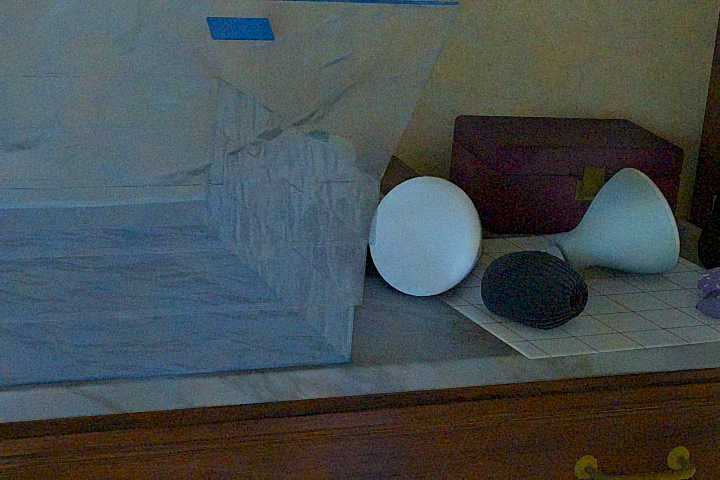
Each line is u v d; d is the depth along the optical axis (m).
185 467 1.185
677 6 1.795
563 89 1.769
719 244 1.505
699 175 1.839
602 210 1.450
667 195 1.618
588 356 1.276
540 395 1.293
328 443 1.227
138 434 1.162
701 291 1.455
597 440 1.327
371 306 1.336
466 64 1.713
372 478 1.252
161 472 1.179
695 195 1.847
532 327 1.318
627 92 1.802
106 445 1.155
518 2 1.716
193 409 1.164
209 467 1.193
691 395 1.352
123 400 1.130
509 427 1.288
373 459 1.247
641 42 1.790
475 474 1.289
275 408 1.192
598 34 1.766
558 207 1.589
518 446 1.297
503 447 1.292
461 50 1.706
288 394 1.180
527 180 1.571
